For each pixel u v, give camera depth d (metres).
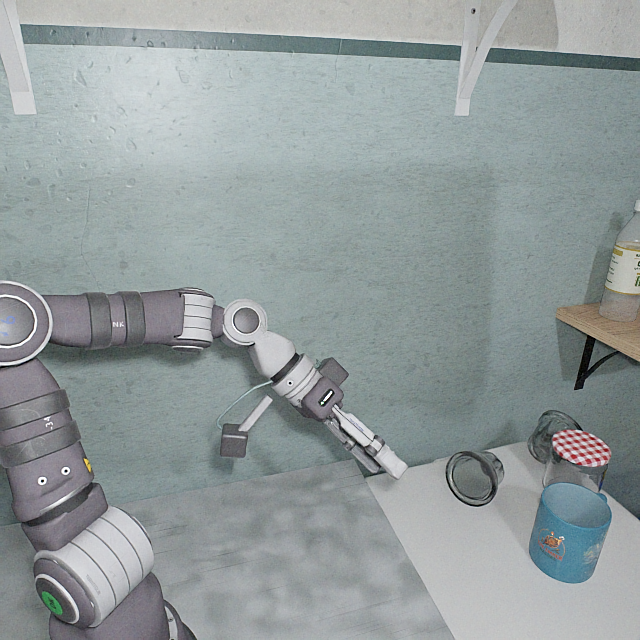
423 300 0.875
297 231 0.752
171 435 0.820
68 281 0.676
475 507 0.786
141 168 0.650
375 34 0.677
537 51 0.760
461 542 0.722
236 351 0.798
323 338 0.840
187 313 0.424
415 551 0.706
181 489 0.868
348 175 0.743
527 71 0.769
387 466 0.457
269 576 0.655
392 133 0.739
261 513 0.758
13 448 0.333
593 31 0.778
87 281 0.684
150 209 0.673
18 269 0.650
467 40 0.718
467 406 1.011
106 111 0.612
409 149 0.757
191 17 0.602
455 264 0.866
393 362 0.907
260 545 0.702
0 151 0.593
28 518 0.336
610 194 0.916
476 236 0.858
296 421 0.889
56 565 0.337
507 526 0.750
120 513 0.377
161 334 0.411
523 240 0.893
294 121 0.688
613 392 1.147
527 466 0.877
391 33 0.684
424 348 0.917
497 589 0.650
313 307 0.811
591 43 0.785
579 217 0.914
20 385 0.339
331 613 0.608
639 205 0.854
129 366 0.750
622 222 0.952
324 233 0.767
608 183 0.905
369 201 0.770
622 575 0.670
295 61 0.659
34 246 0.645
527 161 0.832
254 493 0.797
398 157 0.757
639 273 0.875
